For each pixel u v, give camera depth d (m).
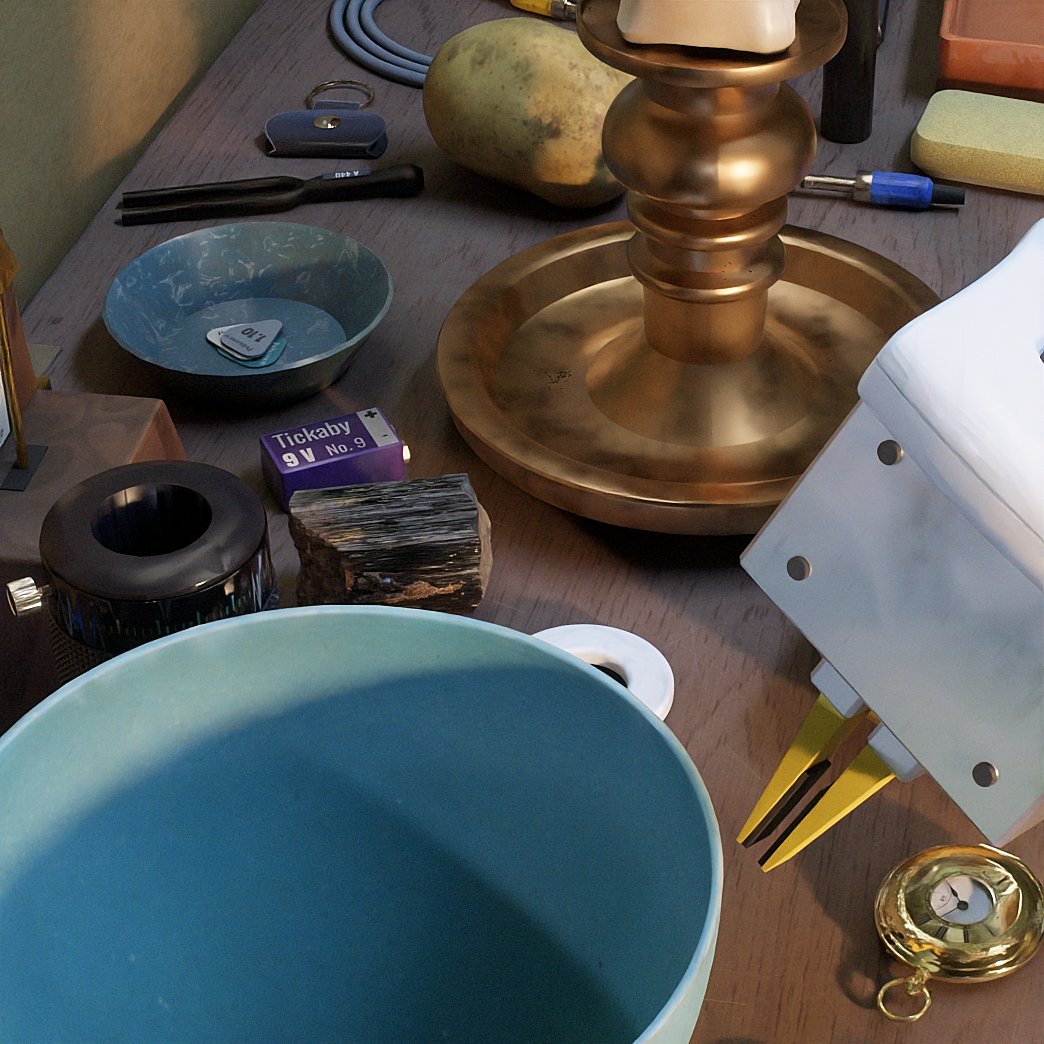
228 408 0.919
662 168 0.811
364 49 1.156
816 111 1.105
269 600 0.657
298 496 0.801
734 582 0.836
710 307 0.853
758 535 0.617
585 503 0.828
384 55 1.145
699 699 0.789
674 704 0.787
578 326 0.932
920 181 1.025
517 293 0.928
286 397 0.916
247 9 1.213
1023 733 0.579
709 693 0.791
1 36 0.943
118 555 0.636
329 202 1.047
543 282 0.938
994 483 0.494
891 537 0.591
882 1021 0.679
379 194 1.051
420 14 1.193
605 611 0.825
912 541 0.587
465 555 0.795
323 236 0.970
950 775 0.595
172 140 1.095
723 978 0.693
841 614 0.606
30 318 0.978
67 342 0.964
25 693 0.757
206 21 1.160
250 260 0.976
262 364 0.937
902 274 0.926
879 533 0.593
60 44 0.999
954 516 0.578
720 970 0.696
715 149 0.806
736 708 0.785
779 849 0.656
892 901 0.699
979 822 0.593
